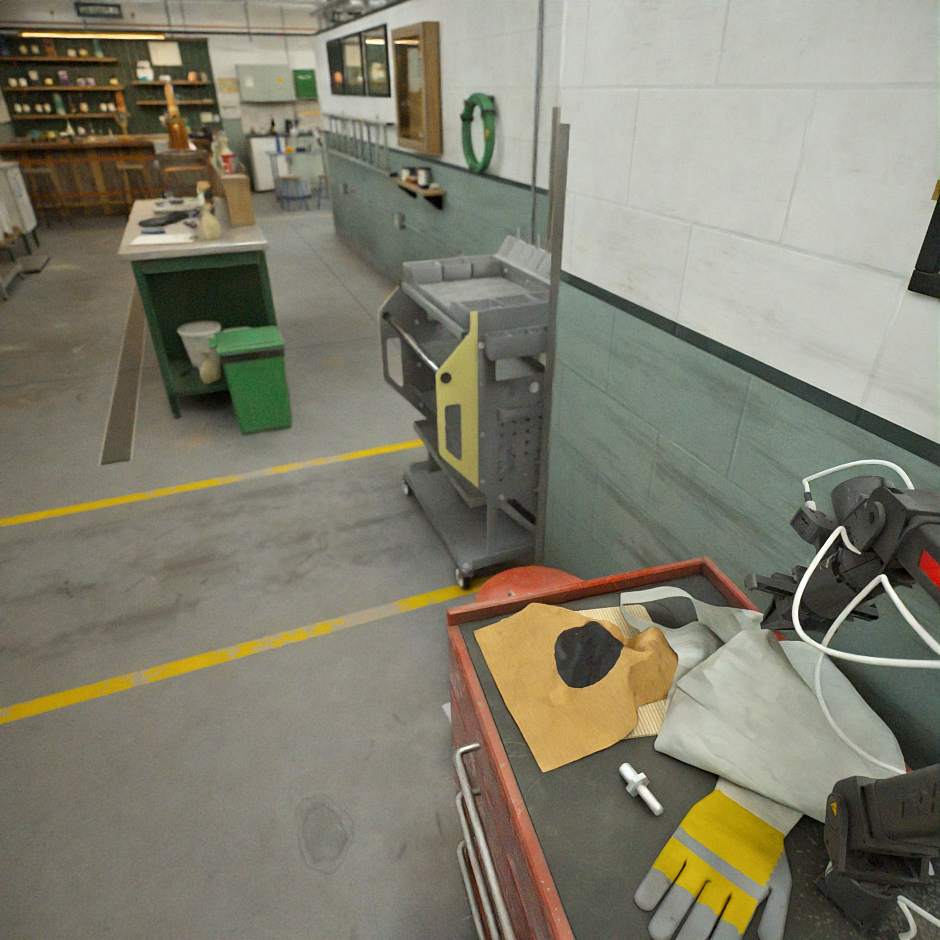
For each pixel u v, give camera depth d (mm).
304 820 1611
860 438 990
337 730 1836
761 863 677
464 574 2255
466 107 3546
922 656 966
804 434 1088
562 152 1606
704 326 1261
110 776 1716
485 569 2446
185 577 2414
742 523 1272
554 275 1766
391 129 5171
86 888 1476
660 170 1290
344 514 2766
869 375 955
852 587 667
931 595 520
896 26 824
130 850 1549
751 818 721
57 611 2260
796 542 1152
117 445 3323
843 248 953
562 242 1697
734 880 667
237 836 1577
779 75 996
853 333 966
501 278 2365
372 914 1427
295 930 1401
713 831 708
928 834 507
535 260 2220
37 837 1577
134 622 2211
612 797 754
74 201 9055
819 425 1056
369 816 1619
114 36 9336
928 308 856
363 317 5137
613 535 1755
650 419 1489
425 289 2240
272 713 1887
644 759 797
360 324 4986
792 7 953
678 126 1219
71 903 1449
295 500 2861
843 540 656
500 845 849
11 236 6302
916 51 808
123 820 1613
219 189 4587
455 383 1910
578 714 843
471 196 3945
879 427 957
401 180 4810
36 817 1620
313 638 2143
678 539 1481
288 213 9419
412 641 2130
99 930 1402
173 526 2695
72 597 2322
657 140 1280
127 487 2961
